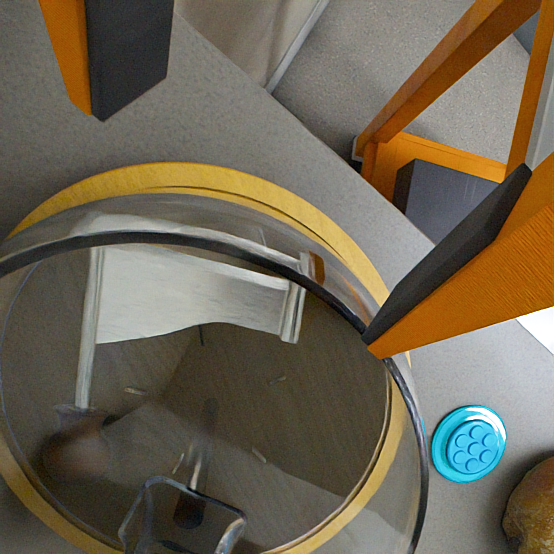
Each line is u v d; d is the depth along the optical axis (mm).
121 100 63
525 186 56
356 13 918
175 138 214
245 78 212
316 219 222
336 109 974
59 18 50
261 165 227
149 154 213
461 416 308
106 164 210
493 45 462
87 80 57
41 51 188
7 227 208
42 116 197
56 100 196
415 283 65
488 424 310
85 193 193
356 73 958
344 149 1006
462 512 342
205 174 203
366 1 914
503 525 349
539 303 53
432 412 305
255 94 216
